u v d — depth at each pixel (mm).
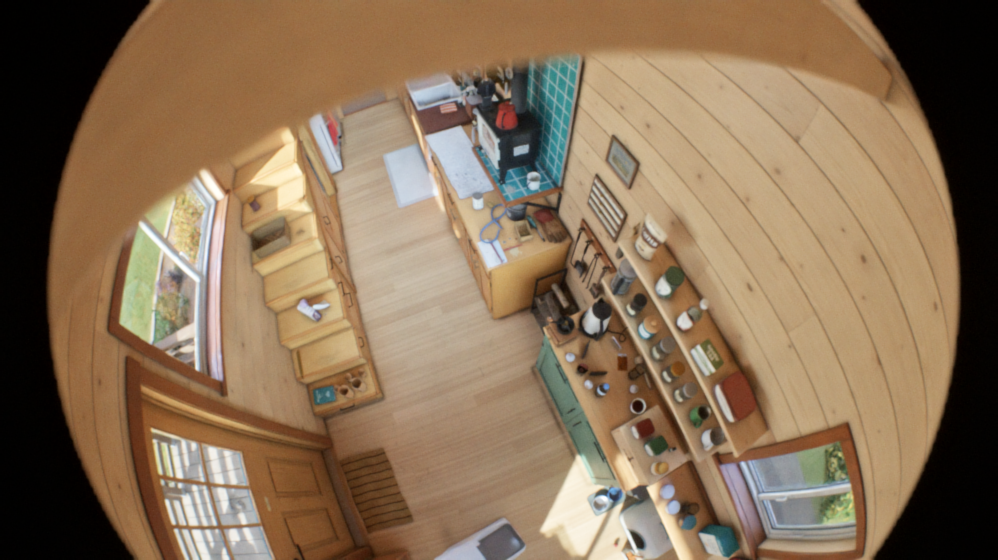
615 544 2242
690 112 1064
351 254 3484
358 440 2660
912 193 350
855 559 433
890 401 513
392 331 3114
